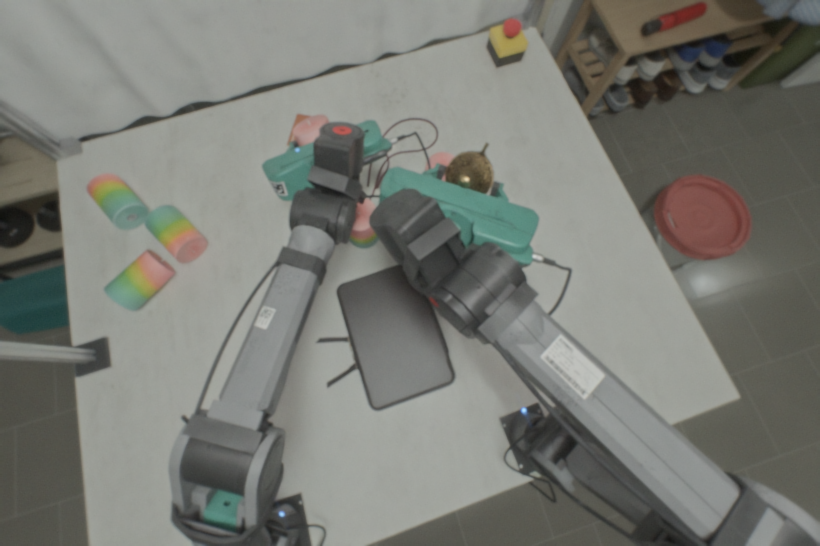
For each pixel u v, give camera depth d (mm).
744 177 1716
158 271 707
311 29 792
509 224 447
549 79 895
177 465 323
